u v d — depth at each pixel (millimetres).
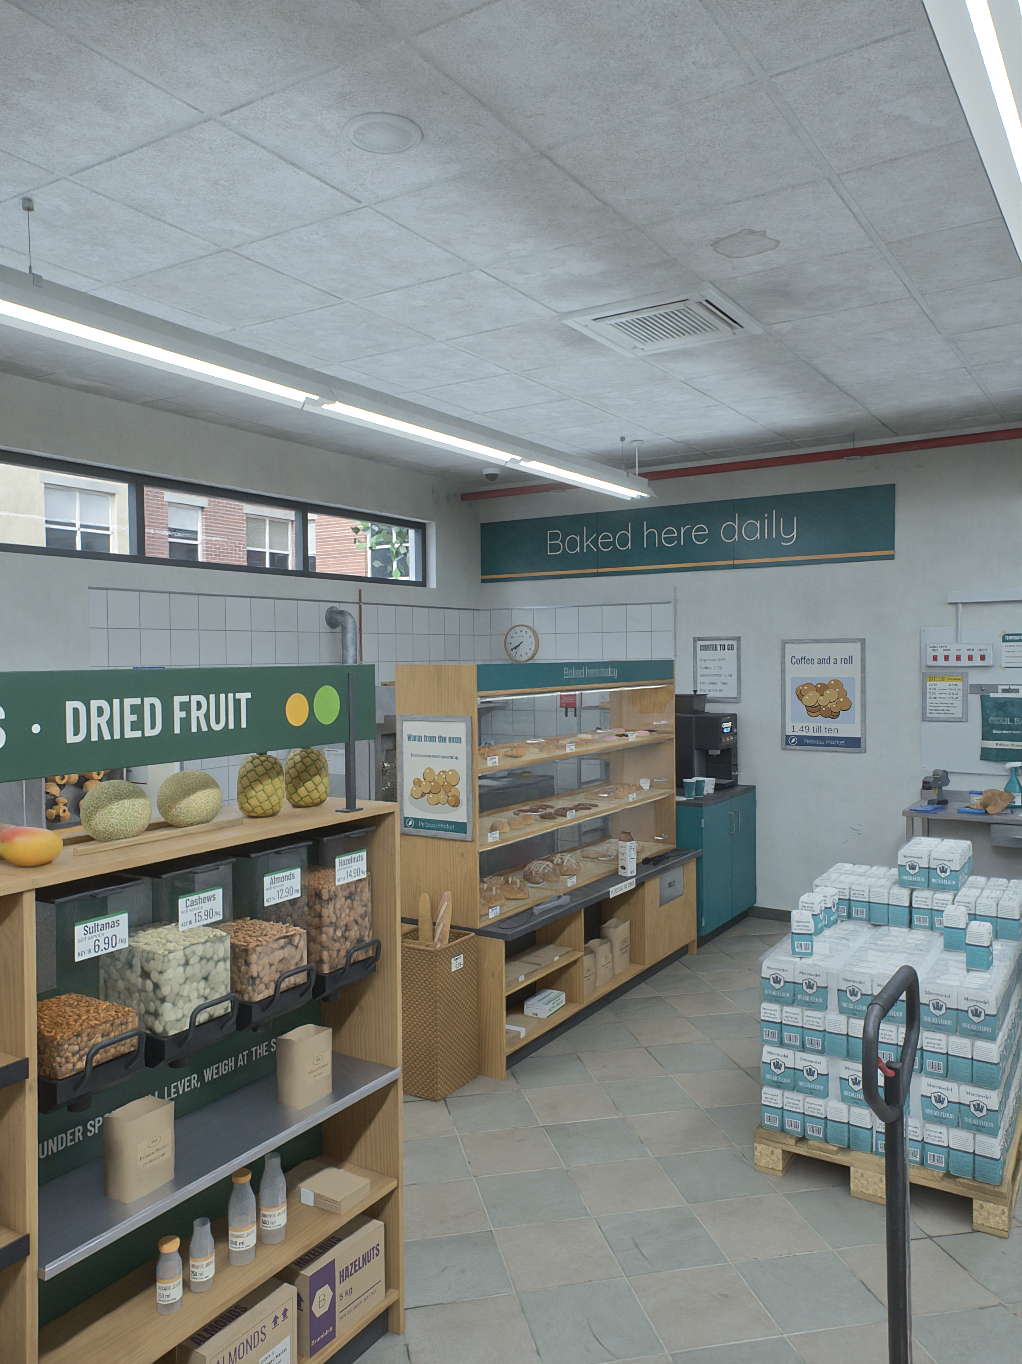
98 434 5372
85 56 2373
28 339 4430
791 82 2498
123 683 2087
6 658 4956
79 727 2005
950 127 2730
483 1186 3617
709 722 6910
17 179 2968
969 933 3580
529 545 8075
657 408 5727
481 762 4811
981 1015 3334
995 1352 2782
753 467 6790
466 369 4905
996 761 6344
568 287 3831
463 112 2607
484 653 8348
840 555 6803
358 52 2362
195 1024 2226
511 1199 3530
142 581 5601
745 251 3518
